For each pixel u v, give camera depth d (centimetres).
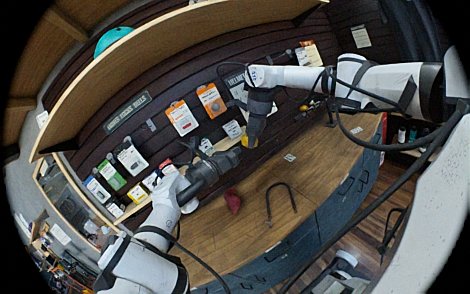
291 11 52.6
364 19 51.2
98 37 32.6
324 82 27.2
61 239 35.1
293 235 49.8
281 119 83.4
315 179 56.8
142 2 36.9
